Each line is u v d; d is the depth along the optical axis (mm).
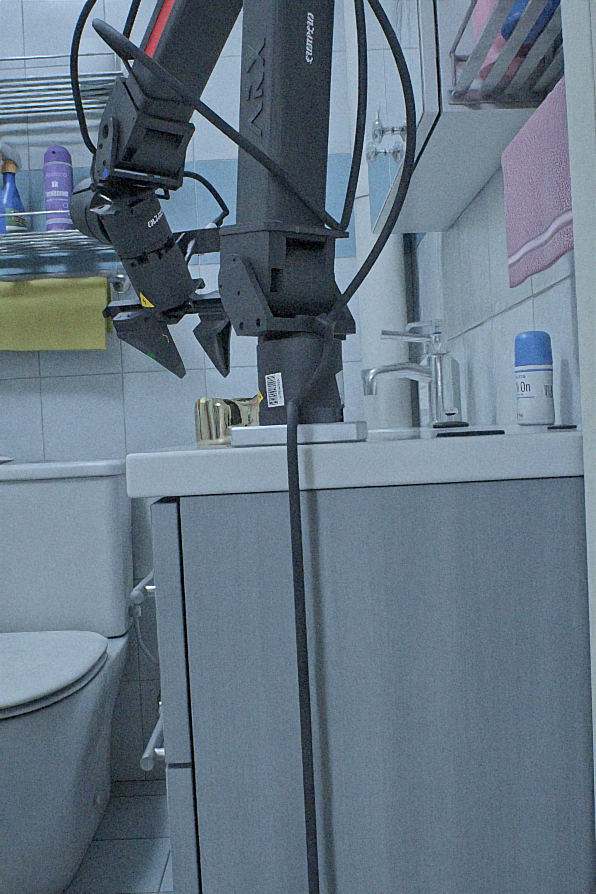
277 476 515
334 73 1895
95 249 1881
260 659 522
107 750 1774
